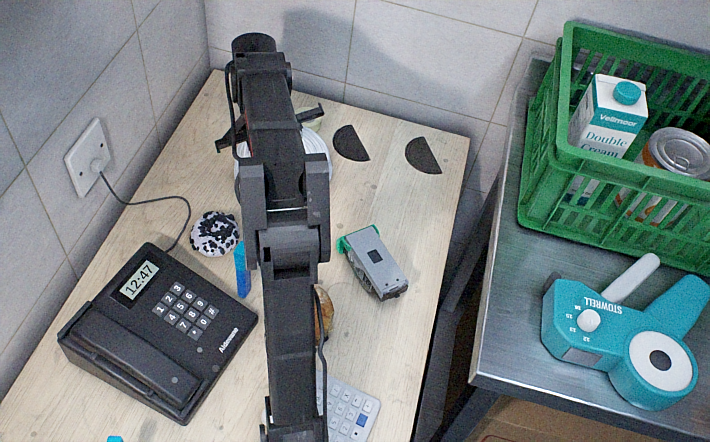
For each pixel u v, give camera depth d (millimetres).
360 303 989
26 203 790
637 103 818
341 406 867
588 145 863
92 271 961
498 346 805
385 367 929
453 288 1554
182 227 1031
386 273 963
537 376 786
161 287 895
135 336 814
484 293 869
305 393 696
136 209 1041
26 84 726
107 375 824
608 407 774
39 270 862
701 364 828
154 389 803
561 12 1015
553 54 1077
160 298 888
